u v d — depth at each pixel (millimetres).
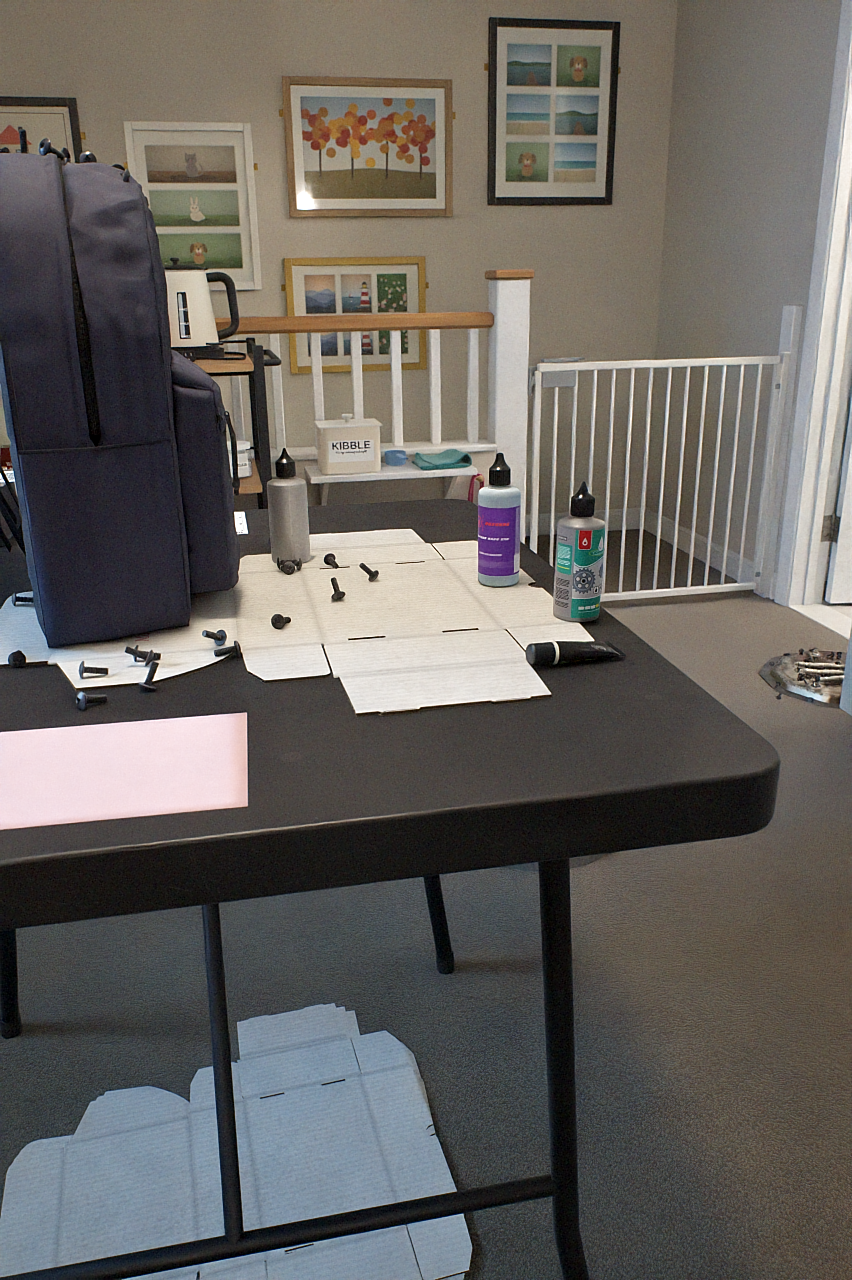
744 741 664
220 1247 840
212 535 896
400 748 662
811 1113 1301
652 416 4213
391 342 2894
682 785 612
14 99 3366
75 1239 1135
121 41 3390
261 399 2374
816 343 3020
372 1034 1438
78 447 790
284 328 2804
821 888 1780
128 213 785
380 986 1550
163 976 1580
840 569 3246
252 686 768
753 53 3234
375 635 867
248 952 1634
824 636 3026
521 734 679
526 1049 1418
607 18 3670
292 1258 1109
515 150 3750
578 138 3780
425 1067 1388
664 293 4006
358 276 3788
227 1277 1089
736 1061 1390
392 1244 1123
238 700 743
